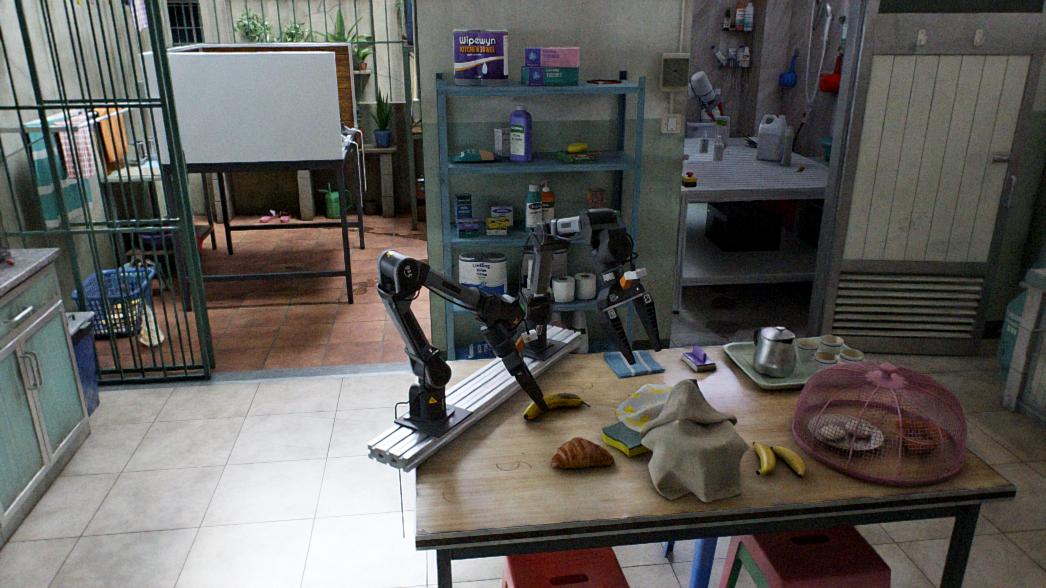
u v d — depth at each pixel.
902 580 2.477
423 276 1.711
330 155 4.464
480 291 1.844
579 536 1.575
